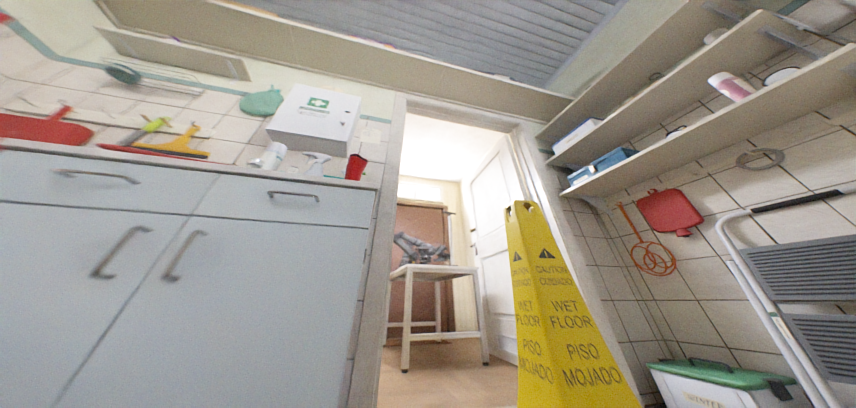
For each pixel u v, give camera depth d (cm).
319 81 142.9
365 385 65.6
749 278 77.6
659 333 103.6
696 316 93.9
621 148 110.8
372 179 110.2
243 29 124.3
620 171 111.3
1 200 40.8
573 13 156.3
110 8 115.3
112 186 46.8
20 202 41.6
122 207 45.1
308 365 39.1
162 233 44.4
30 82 92.3
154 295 39.0
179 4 113.8
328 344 41.5
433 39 172.2
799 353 63.8
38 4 94.6
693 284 96.4
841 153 70.6
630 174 113.9
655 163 104.8
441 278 225.5
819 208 72.4
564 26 163.7
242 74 122.2
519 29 165.8
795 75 64.3
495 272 171.7
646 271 111.0
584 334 61.3
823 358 60.5
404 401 88.4
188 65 117.5
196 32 125.7
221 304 40.7
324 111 109.7
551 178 149.5
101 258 39.9
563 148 144.2
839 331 59.9
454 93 163.0
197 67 118.5
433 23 161.8
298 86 115.2
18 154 45.6
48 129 77.2
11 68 90.8
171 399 33.1
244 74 122.2
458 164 329.5
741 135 87.1
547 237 80.4
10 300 34.4
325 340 41.7
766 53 84.9
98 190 45.7
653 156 99.7
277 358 38.6
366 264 86.5
